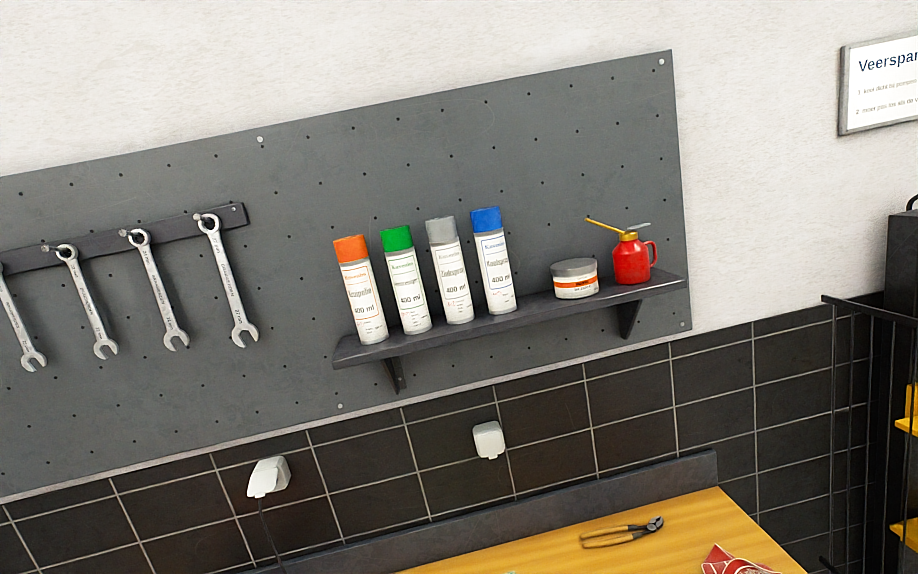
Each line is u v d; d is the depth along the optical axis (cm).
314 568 127.2
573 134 106.6
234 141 97.7
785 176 119.2
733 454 138.5
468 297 103.1
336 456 121.7
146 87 95.7
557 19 102.7
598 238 113.7
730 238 121.6
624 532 128.7
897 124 119.5
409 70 101.4
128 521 118.6
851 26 111.6
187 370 108.7
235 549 124.7
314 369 112.7
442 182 105.5
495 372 119.2
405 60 100.8
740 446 138.1
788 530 149.0
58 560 118.8
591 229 112.9
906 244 118.0
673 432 133.7
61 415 107.5
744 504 144.0
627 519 132.9
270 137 98.5
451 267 99.6
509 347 117.9
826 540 152.2
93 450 110.5
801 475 144.0
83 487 114.8
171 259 102.0
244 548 125.0
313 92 100.0
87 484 114.7
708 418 134.1
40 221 96.8
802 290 128.3
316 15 96.4
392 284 101.5
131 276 101.8
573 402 126.9
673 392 130.3
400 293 100.1
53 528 116.4
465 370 117.9
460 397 122.1
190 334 106.7
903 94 116.2
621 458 133.6
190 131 98.8
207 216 98.2
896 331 125.8
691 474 135.9
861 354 135.4
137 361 106.6
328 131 99.7
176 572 124.1
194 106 97.7
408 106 100.5
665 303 120.5
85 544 118.7
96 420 108.8
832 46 112.2
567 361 124.4
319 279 107.4
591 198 111.0
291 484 122.1
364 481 124.6
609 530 128.8
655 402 130.3
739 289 125.7
